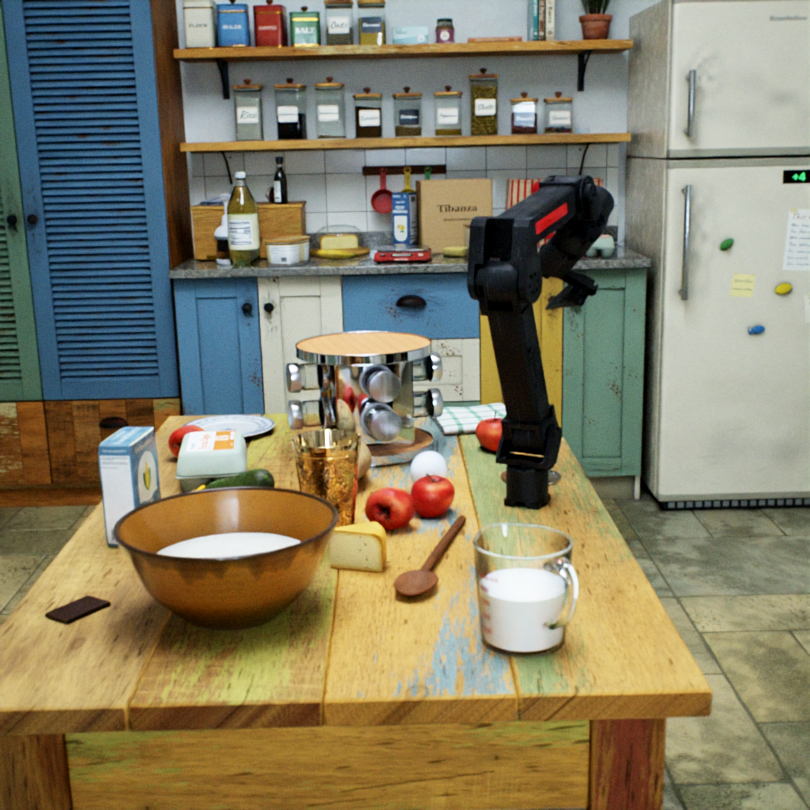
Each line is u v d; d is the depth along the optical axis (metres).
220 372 3.869
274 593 1.208
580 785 1.164
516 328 1.527
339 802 1.165
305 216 4.277
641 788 1.157
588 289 1.813
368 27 3.956
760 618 3.010
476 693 1.096
